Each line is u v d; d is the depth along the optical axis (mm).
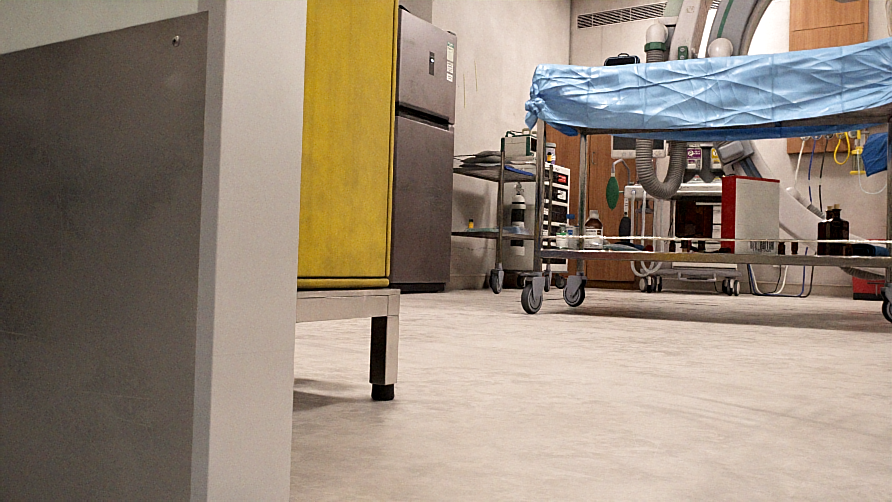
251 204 423
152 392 425
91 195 461
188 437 408
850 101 2632
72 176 472
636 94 2937
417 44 4608
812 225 3813
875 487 730
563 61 7536
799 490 712
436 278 4822
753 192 2983
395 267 4451
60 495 466
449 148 4930
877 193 6200
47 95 489
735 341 2178
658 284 6690
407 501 644
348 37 1038
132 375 435
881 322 3249
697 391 1269
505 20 6506
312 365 1434
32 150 496
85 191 464
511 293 5130
